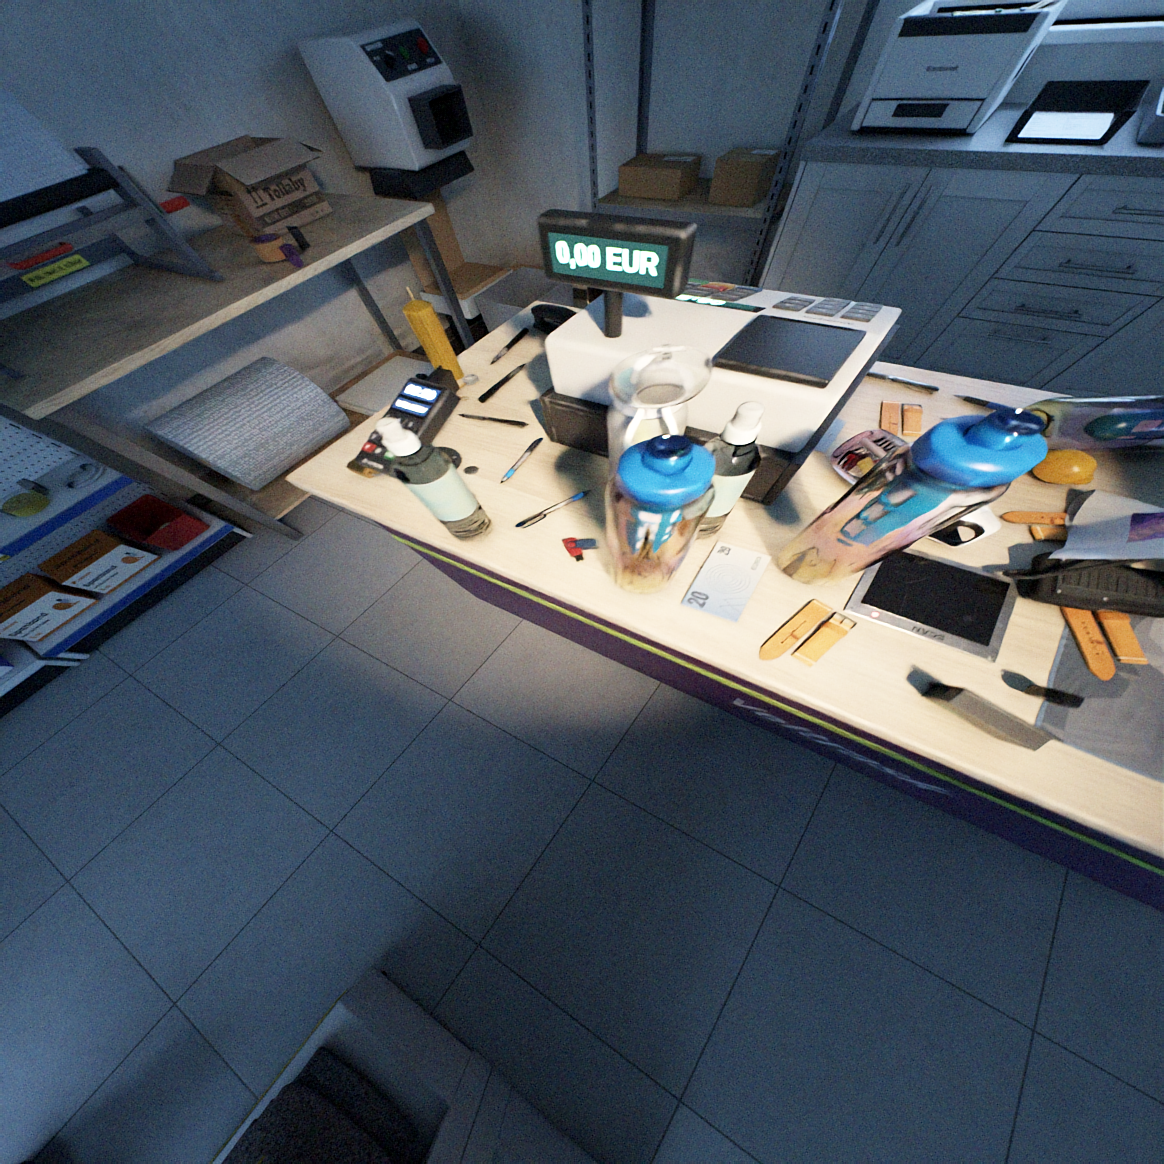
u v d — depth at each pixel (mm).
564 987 949
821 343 384
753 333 401
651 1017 911
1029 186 1107
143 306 1127
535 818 1128
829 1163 789
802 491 531
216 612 1573
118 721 1381
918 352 1597
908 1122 806
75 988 1028
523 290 2041
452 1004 951
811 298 523
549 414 555
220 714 1362
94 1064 953
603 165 1837
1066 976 887
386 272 1925
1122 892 870
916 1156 784
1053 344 1390
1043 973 892
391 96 1270
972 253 1280
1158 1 1038
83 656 1492
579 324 458
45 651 1393
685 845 1066
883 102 1135
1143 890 717
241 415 1414
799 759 1144
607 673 1316
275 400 1464
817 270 1505
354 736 1286
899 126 1161
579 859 1071
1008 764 358
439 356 668
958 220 1228
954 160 1104
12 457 1306
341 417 1670
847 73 1311
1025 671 396
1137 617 412
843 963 928
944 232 1265
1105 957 896
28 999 1025
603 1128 836
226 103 1264
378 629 1473
